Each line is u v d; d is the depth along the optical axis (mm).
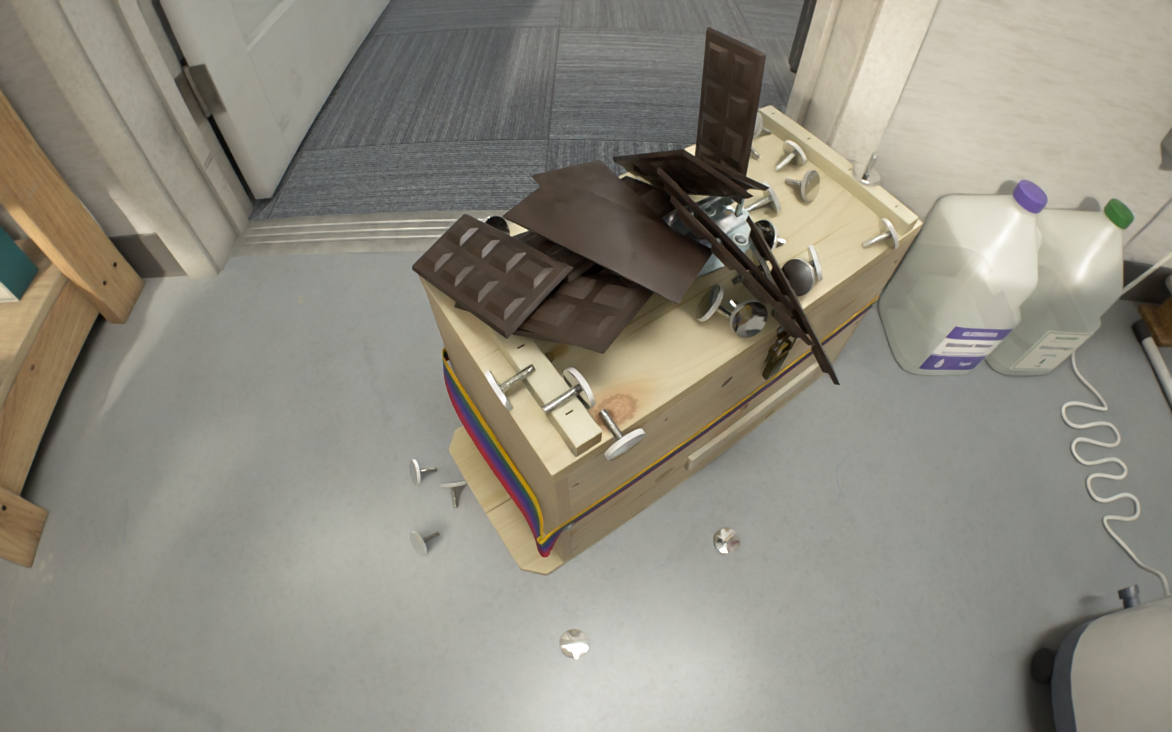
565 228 360
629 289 345
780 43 1248
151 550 564
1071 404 680
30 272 628
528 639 538
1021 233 524
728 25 1291
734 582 571
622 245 356
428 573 574
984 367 724
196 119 702
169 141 650
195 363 717
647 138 992
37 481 599
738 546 589
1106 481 614
